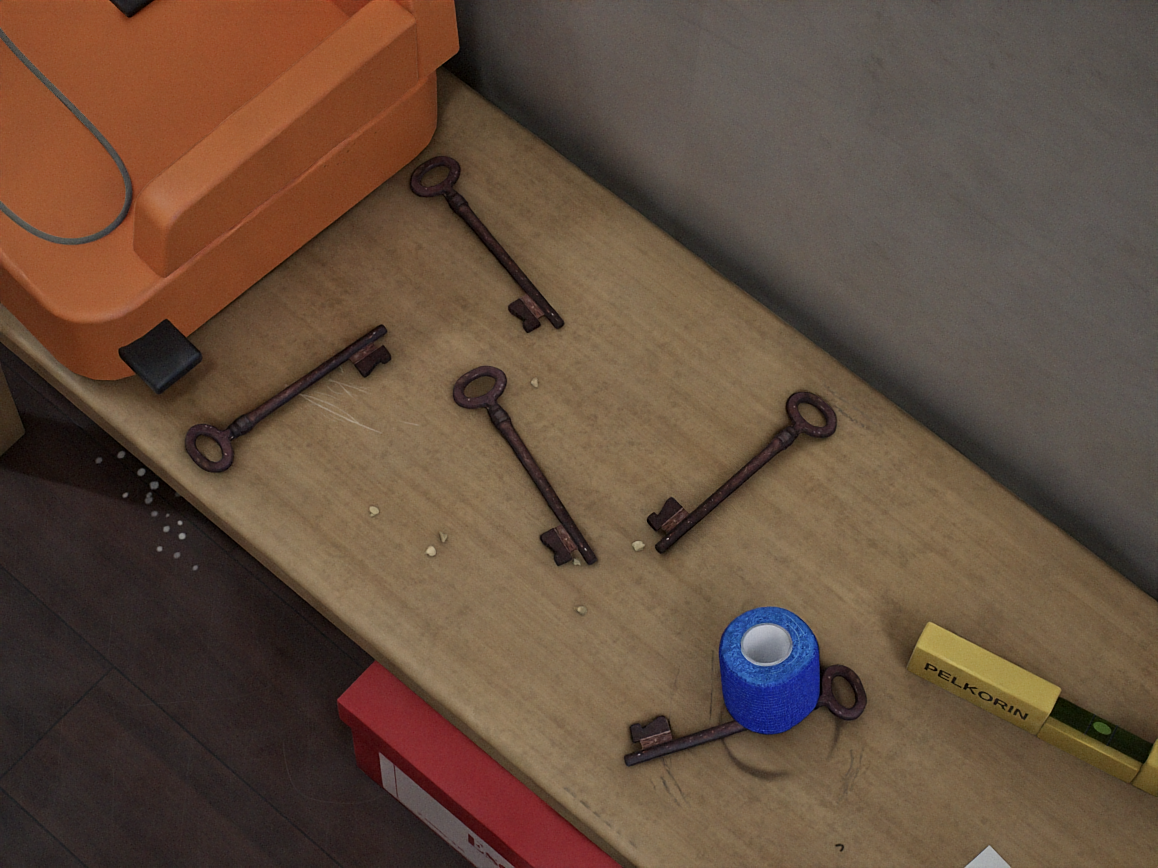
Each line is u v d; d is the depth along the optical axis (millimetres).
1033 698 1376
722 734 1396
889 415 1499
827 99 1344
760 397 1501
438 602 1434
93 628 1899
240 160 1397
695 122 1463
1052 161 1239
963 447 1520
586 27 1472
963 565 1455
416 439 1481
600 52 1482
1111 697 1421
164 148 1468
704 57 1403
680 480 1474
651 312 1525
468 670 1416
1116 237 1247
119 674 1883
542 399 1496
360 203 1554
